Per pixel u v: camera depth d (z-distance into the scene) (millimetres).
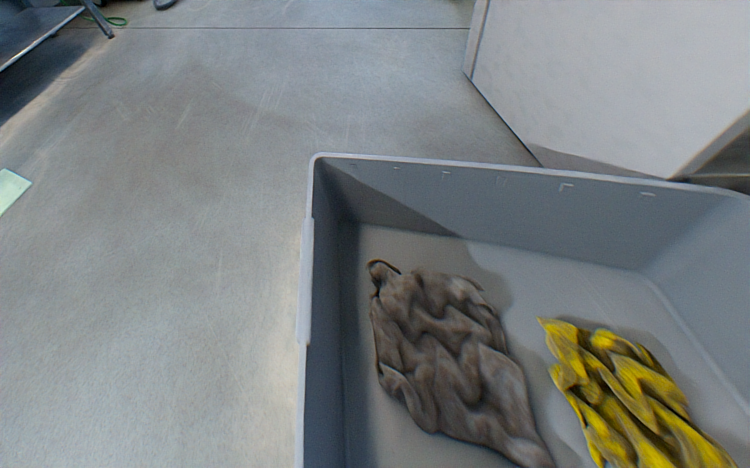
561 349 497
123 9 2119
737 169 459
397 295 571
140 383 631
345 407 538
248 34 1471
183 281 735
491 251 637
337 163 612
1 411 669
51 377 680
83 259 841
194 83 1287
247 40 1433
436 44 1106
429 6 1283
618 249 560
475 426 475
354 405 538
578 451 477
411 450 499
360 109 971
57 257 866
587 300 569
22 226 974
